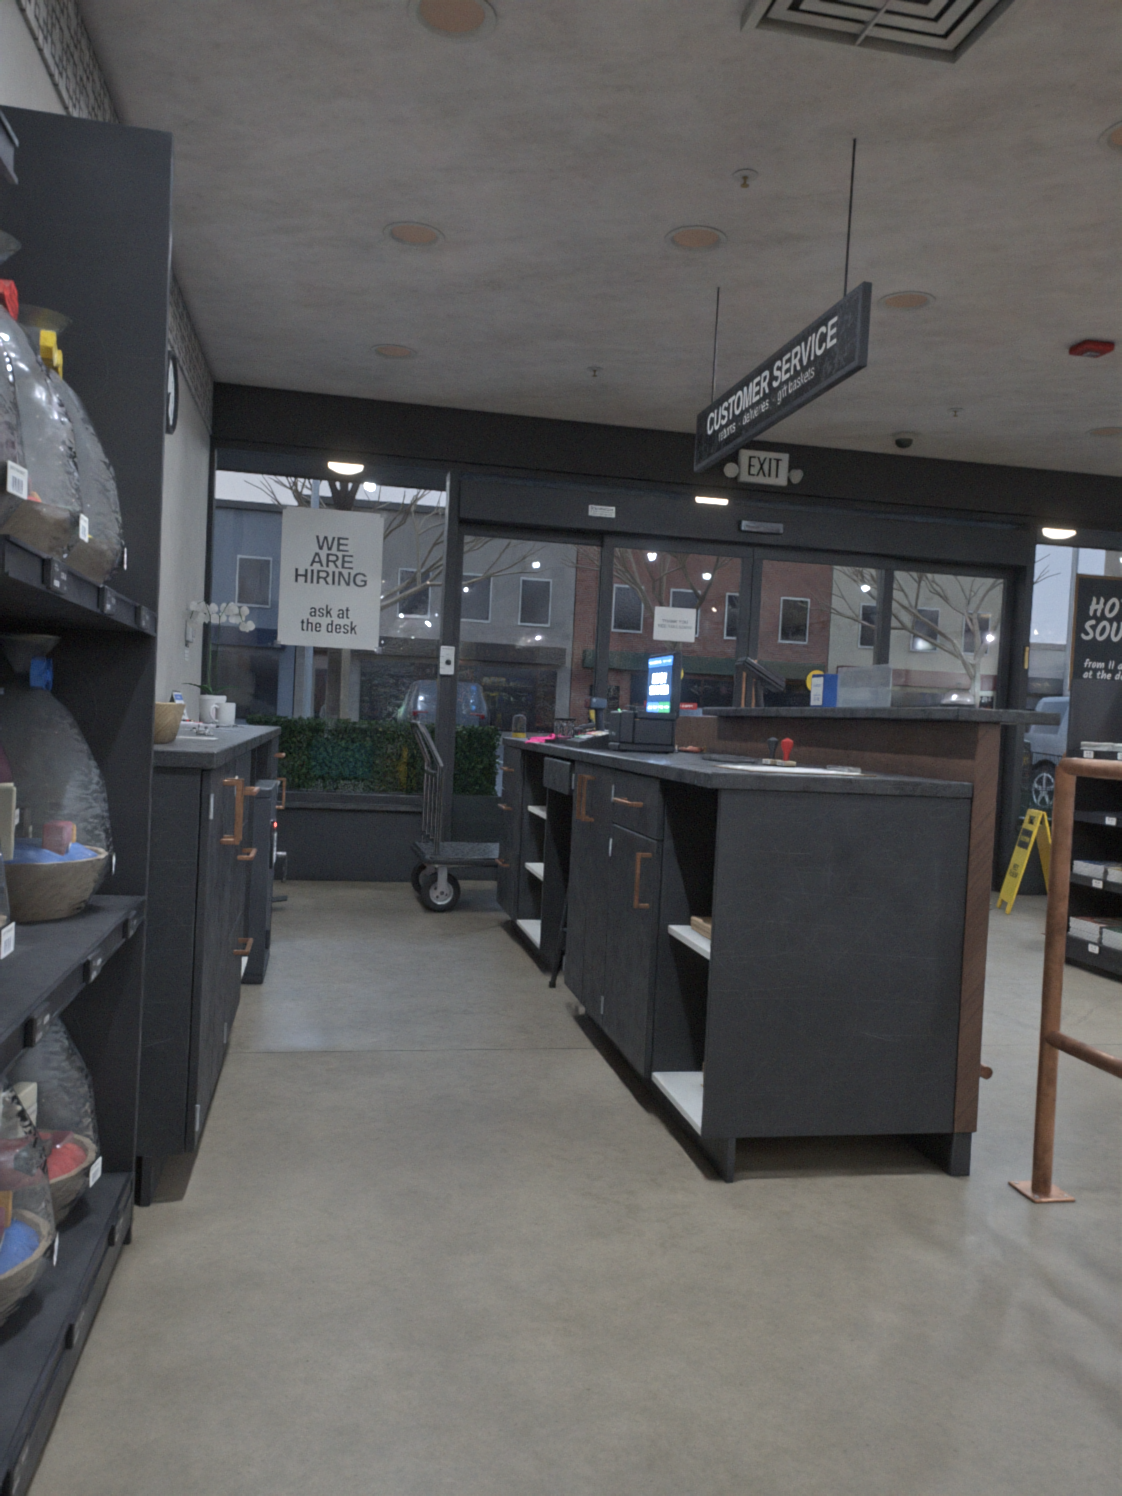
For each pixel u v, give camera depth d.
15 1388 1.419
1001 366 5.374
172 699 4.492
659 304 4.784
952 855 2.561
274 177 3.828
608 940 3.260
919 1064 2.564
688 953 2.863
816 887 2.496
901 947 2.544
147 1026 2.219
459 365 5.751
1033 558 7.347
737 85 3.146
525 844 4.904
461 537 6.713
